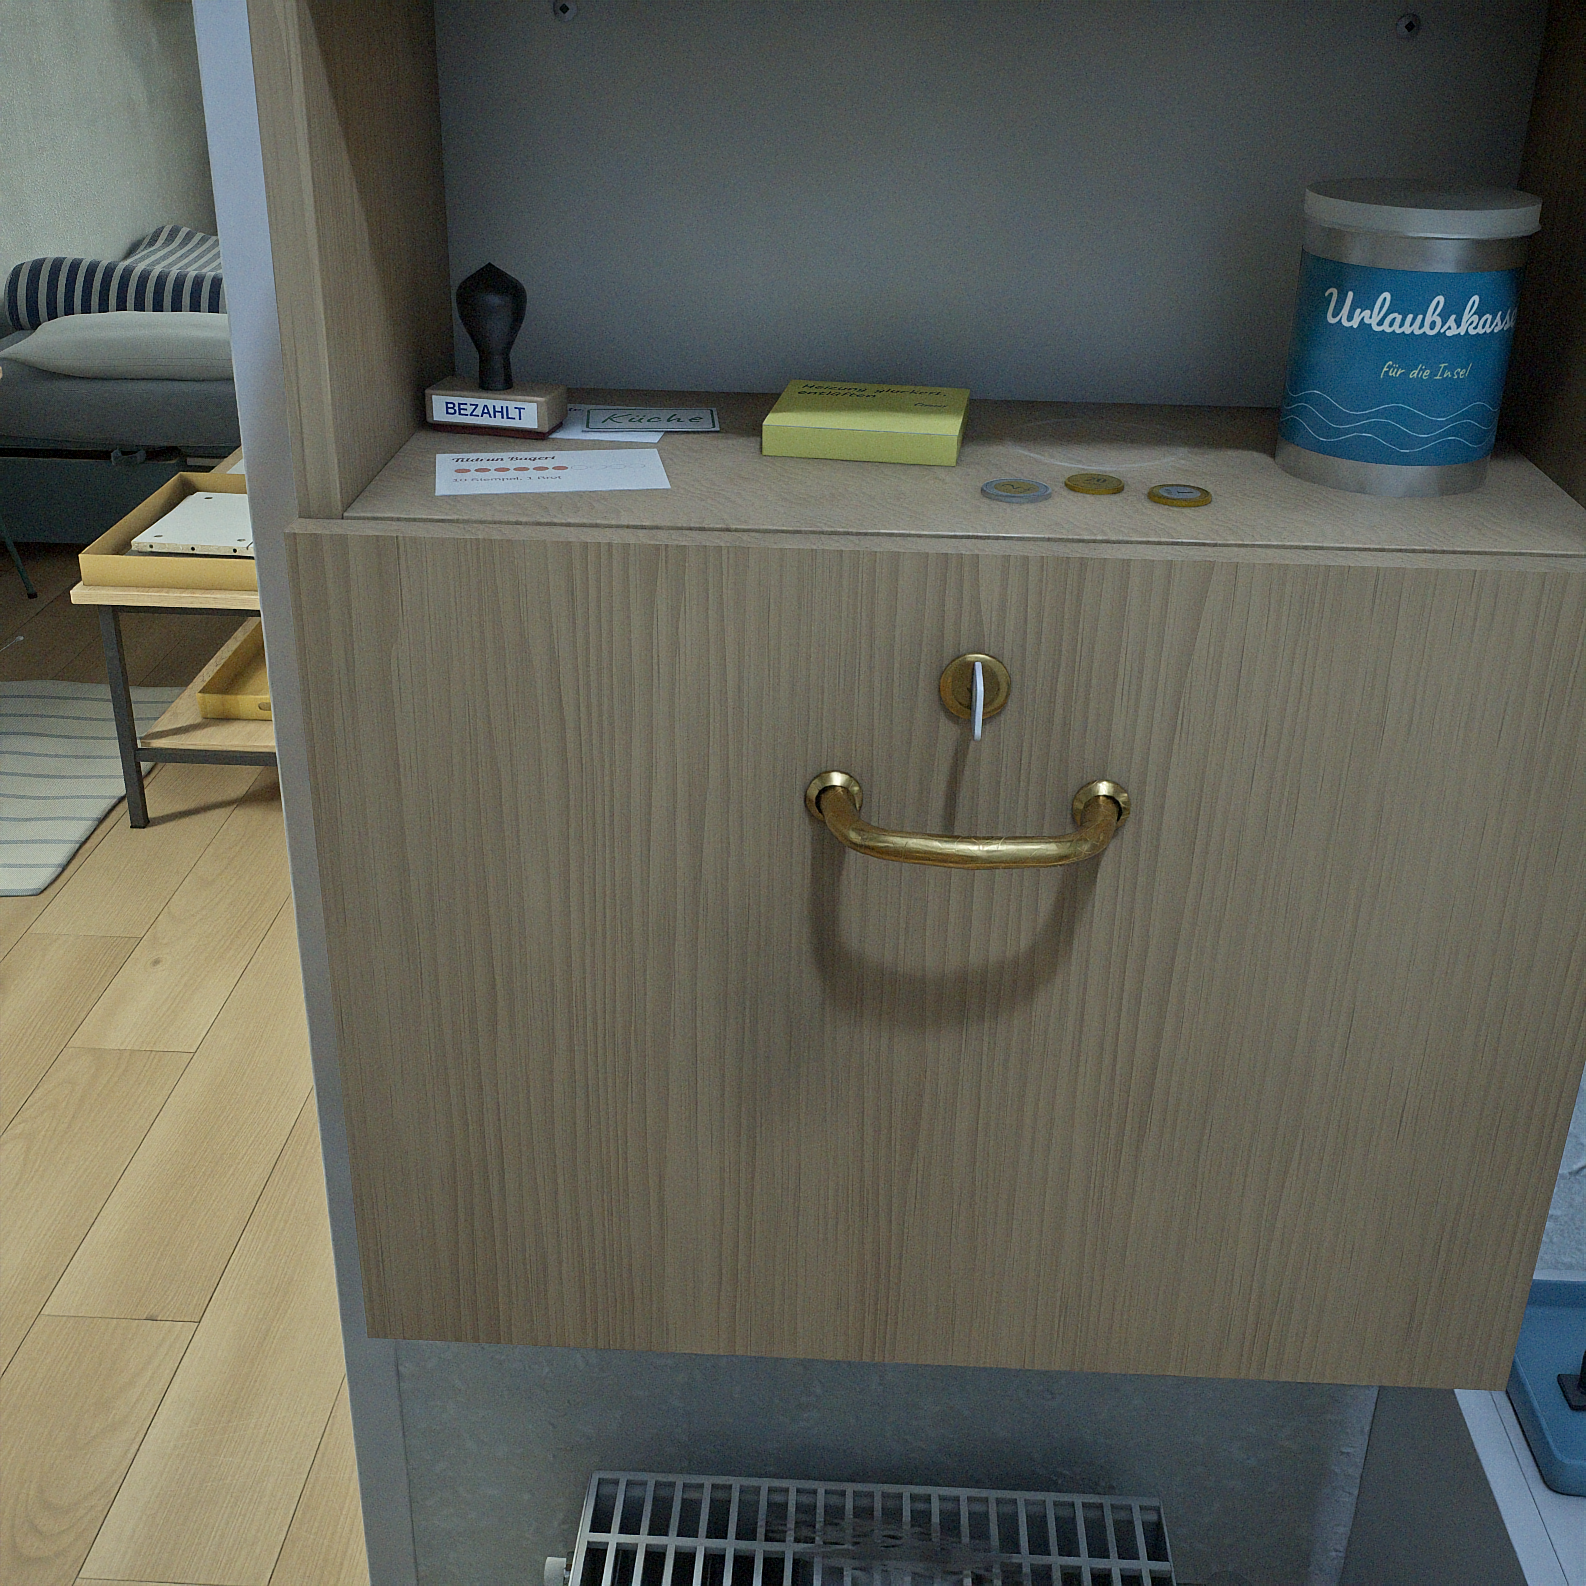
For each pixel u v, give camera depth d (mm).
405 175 723
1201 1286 760
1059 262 791
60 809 3386
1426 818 664
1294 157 768
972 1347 780
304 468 645
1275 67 754
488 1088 734
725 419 778
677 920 697
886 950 698
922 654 646
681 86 768
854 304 803
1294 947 690
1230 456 739
